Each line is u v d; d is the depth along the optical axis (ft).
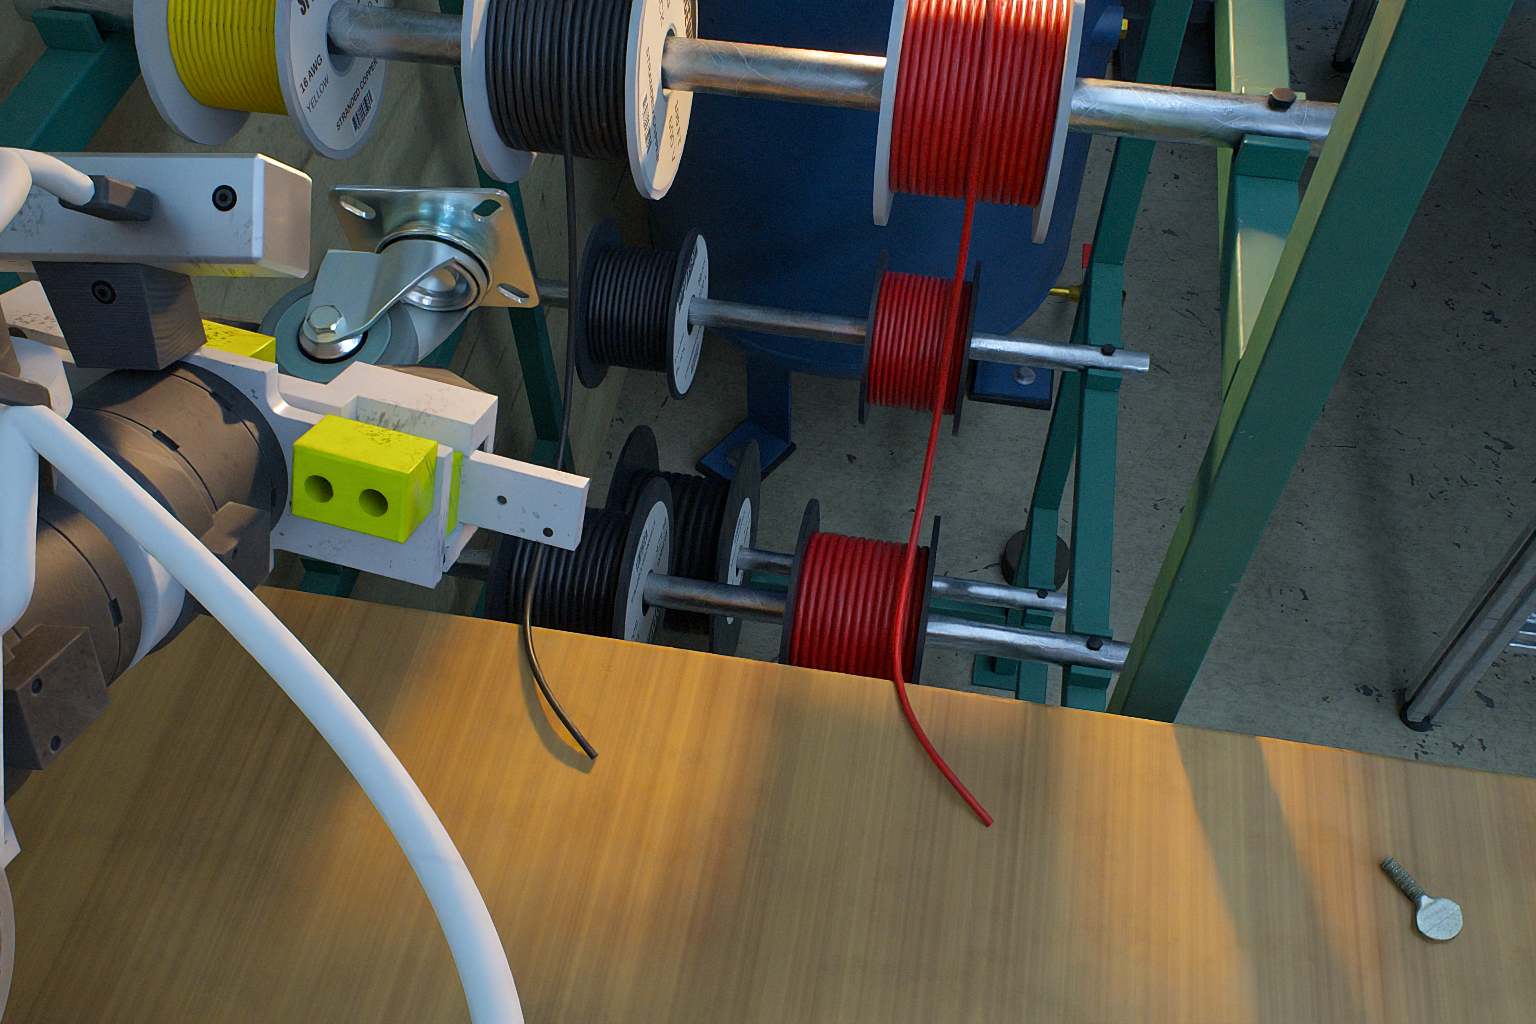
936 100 1.690
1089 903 1.695
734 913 1.691
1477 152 7.074
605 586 2.779
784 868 1.725
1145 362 3.254
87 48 1.935
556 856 1.737
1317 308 1.385
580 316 3.262
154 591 1.006
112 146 2.302
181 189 1.030
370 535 1.199
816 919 1.686
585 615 2.795
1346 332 1.404
